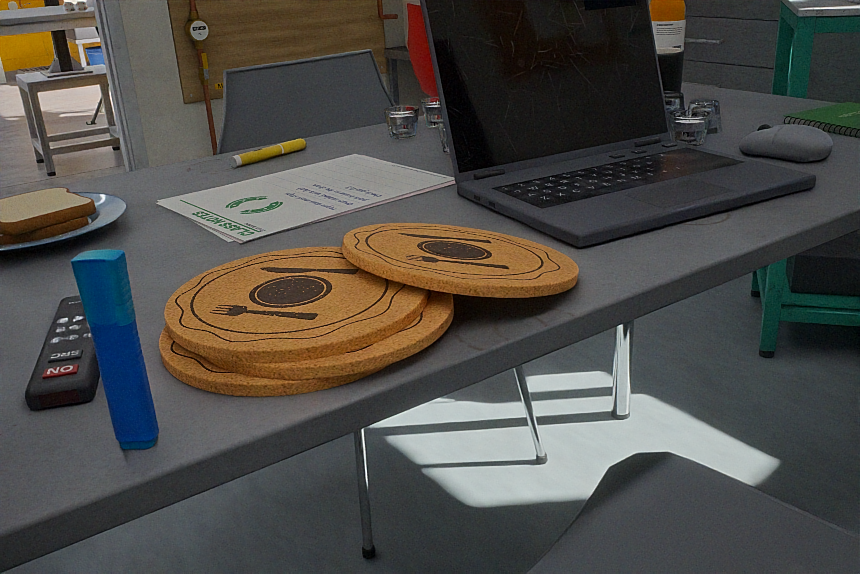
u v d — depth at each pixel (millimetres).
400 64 3850
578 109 1013
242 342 559
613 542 801
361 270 670
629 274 710
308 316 592
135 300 715
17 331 668
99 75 4181
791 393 1898
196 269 778
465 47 943
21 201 904
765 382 1950
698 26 2744
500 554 1456
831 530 775
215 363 572
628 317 677
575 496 1595
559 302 664
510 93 970
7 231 831
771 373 1987
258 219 902
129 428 490
